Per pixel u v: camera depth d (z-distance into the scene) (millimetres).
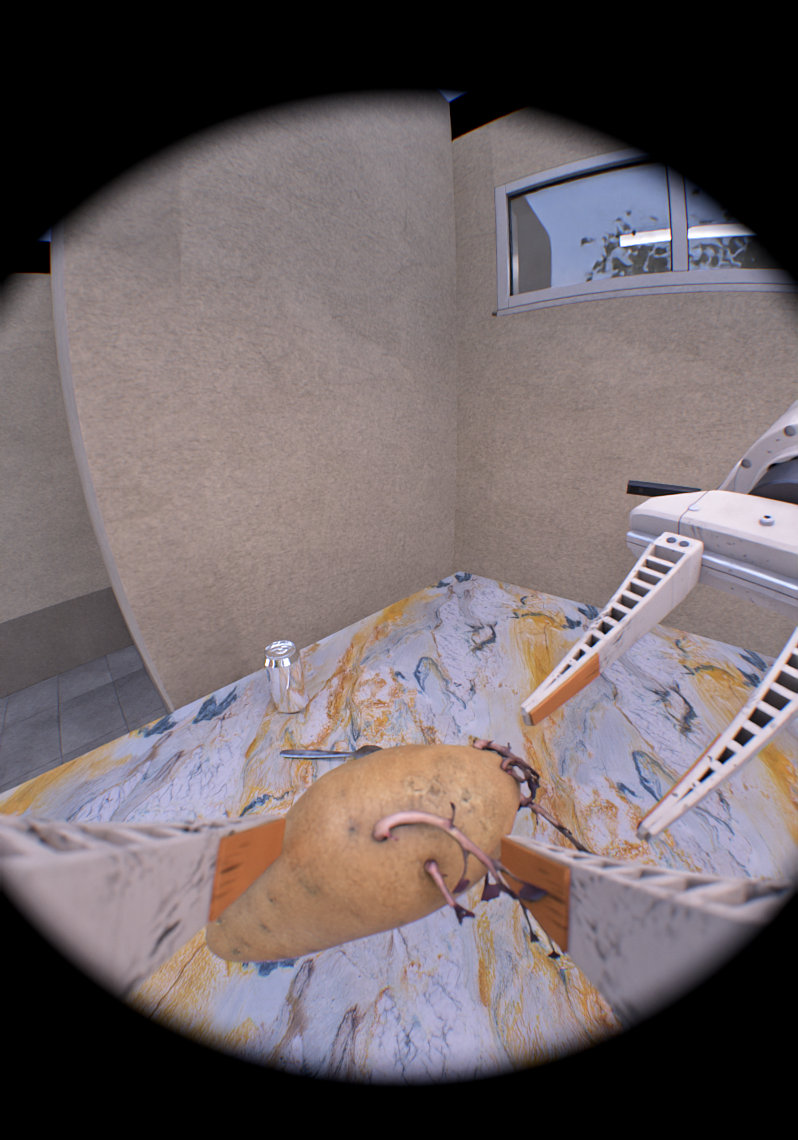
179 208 466
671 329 822
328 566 1104
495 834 76
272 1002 192
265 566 919
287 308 744
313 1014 186
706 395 832
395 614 912
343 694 610
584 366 1052
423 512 1447
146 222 436
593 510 1220
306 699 570
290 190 614
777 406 699
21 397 1437
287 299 734
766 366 679
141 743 476
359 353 964
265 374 763
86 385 482
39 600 1820
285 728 528
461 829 73
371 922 64
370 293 920
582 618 850
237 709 568
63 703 1709
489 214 1005
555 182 822
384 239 884
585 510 1241
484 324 1223
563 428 1188
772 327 623
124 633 2358
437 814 75
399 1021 183
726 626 999
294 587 1016
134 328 510
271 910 68
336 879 65
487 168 912
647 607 119
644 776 399
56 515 1808
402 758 91
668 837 311
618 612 123
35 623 1819
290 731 522
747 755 64
